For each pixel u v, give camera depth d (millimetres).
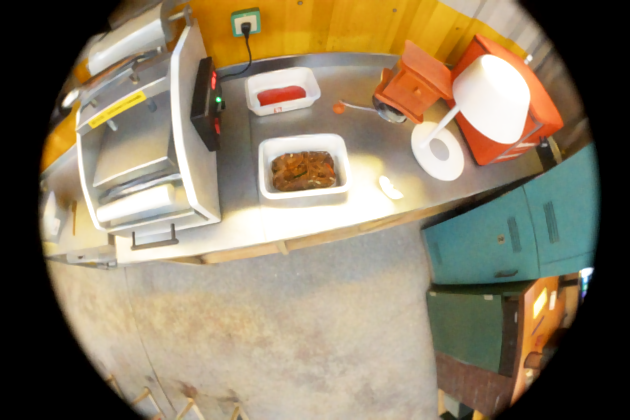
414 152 572
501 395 412
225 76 575
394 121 521
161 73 253
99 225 301
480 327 727
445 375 949
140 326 1030
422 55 384
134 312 1054
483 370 620
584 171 261
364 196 538
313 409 1013
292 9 427
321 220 511
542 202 481
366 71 671
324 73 646
